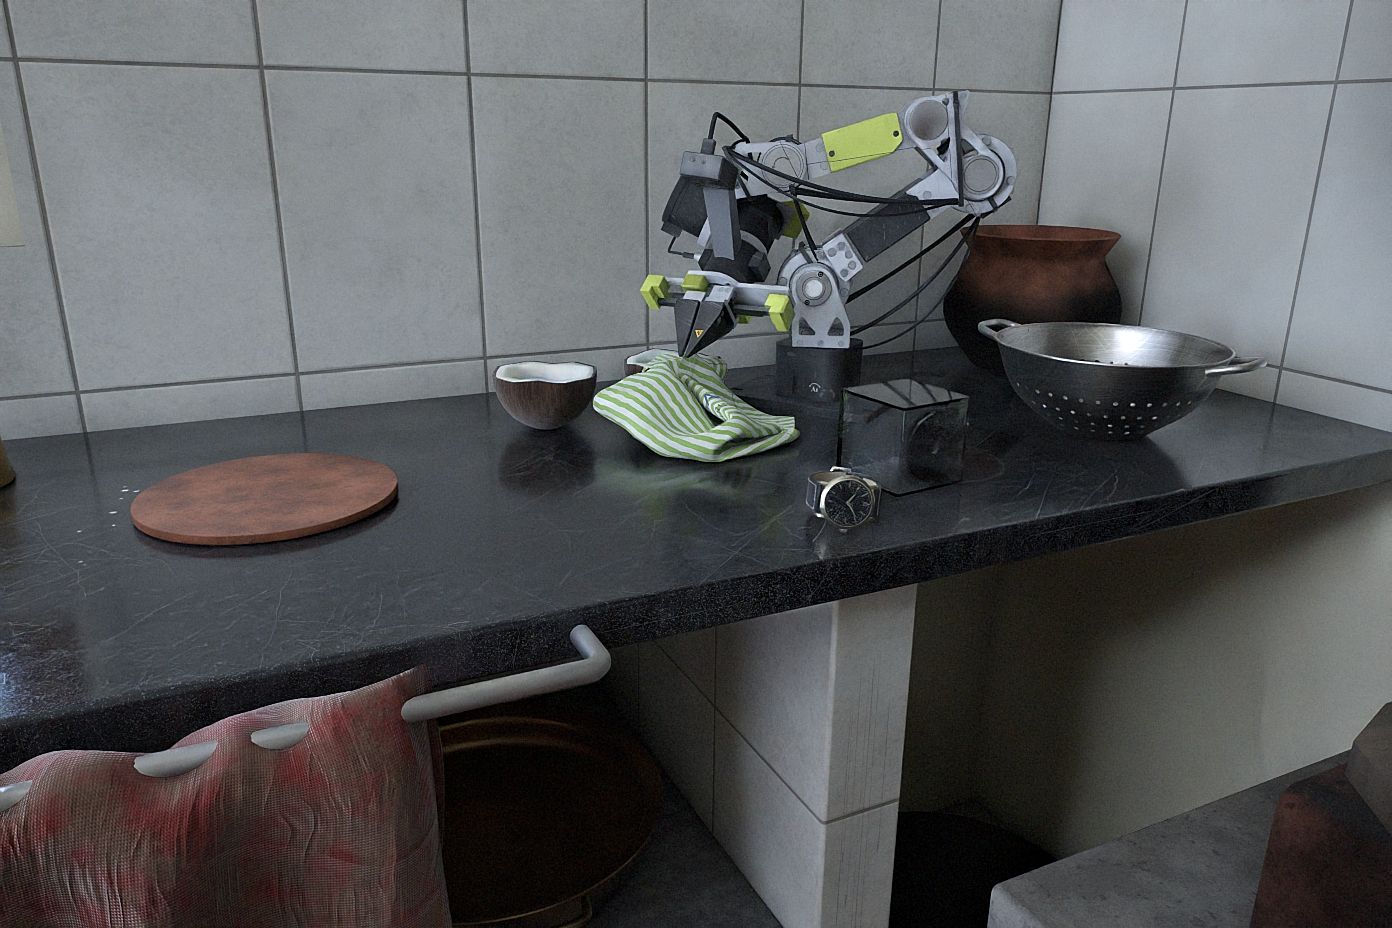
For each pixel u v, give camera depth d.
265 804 0.514
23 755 0.520
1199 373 0.922
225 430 1.007
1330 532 1.122
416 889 0.562
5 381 0.956
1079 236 1.315
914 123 1.007
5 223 0.929
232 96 0.970
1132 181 1.287
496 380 0.991
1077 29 1.334
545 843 1.039
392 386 1.114
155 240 0.976
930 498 0.838
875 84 1.266
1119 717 1.433
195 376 1.026
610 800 1.073
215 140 0.974
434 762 0.595
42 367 0.966
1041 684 1.568
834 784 0.837
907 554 0.745
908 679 0.840
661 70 1.143
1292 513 1.160
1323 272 1.082
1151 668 1.371
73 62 0.909
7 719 0.515
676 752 1.127
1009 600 1.609
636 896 0.972
